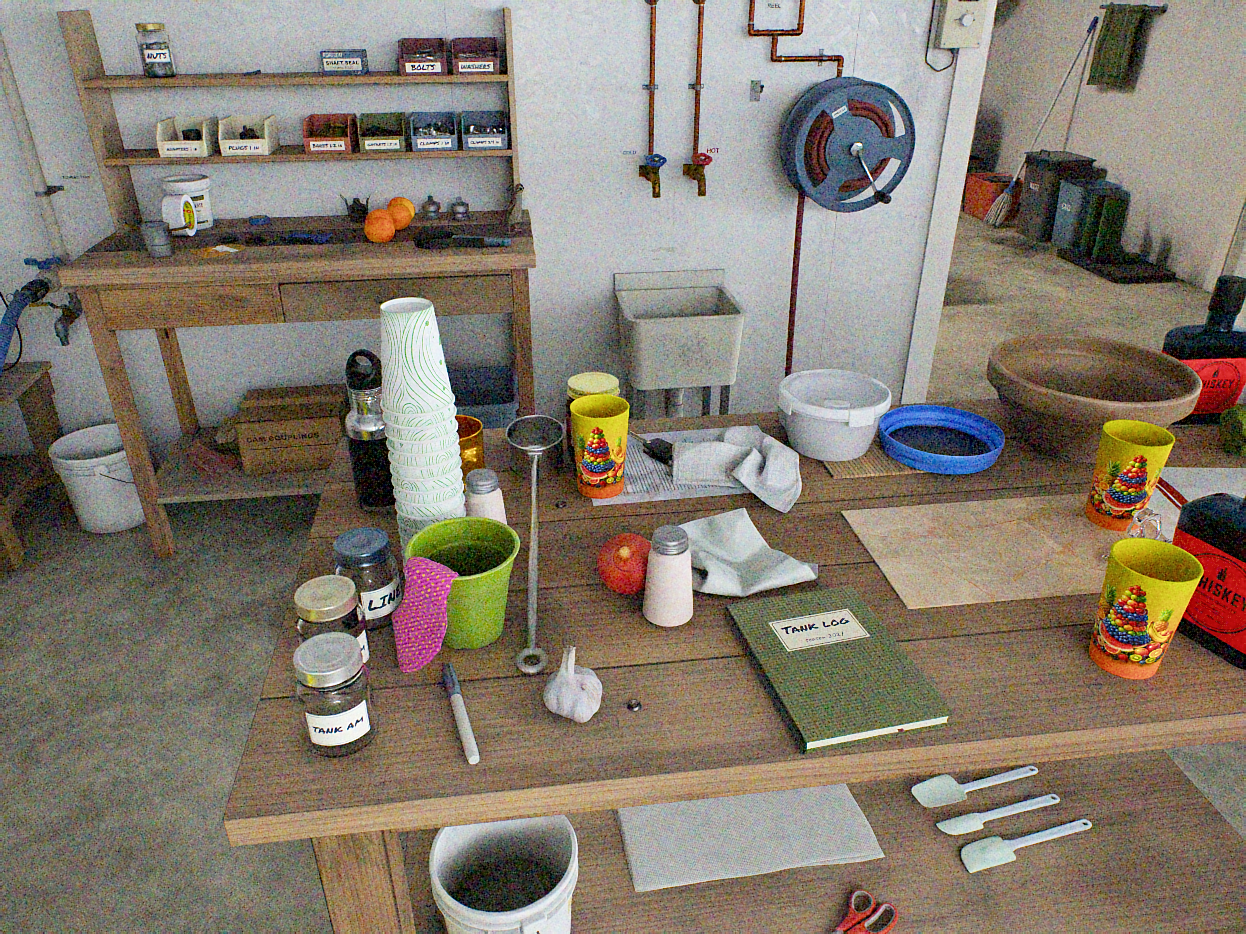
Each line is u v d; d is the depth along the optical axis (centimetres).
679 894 142.4
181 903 165.8
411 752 83.3
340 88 258.8
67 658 226.5
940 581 106.4
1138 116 539.0
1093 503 117.2
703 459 128.8
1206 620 94.9
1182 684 91.1
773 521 119.0
